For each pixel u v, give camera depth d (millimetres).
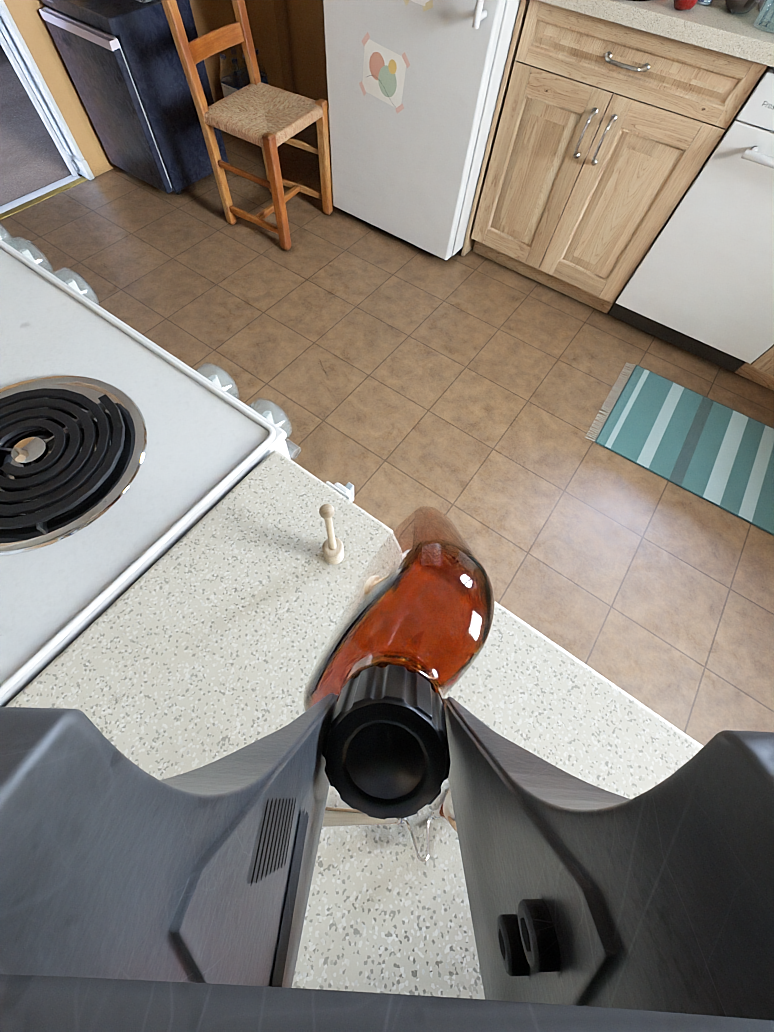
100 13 1664
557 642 1264
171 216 2163
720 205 1414
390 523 1419
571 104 1464
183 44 1574
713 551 1428
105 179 2287
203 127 1788
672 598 1344
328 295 1941
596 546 1416
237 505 429
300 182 2369
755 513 1499
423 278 2030
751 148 1284
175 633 369
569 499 1495
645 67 1293
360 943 283
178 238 2082
